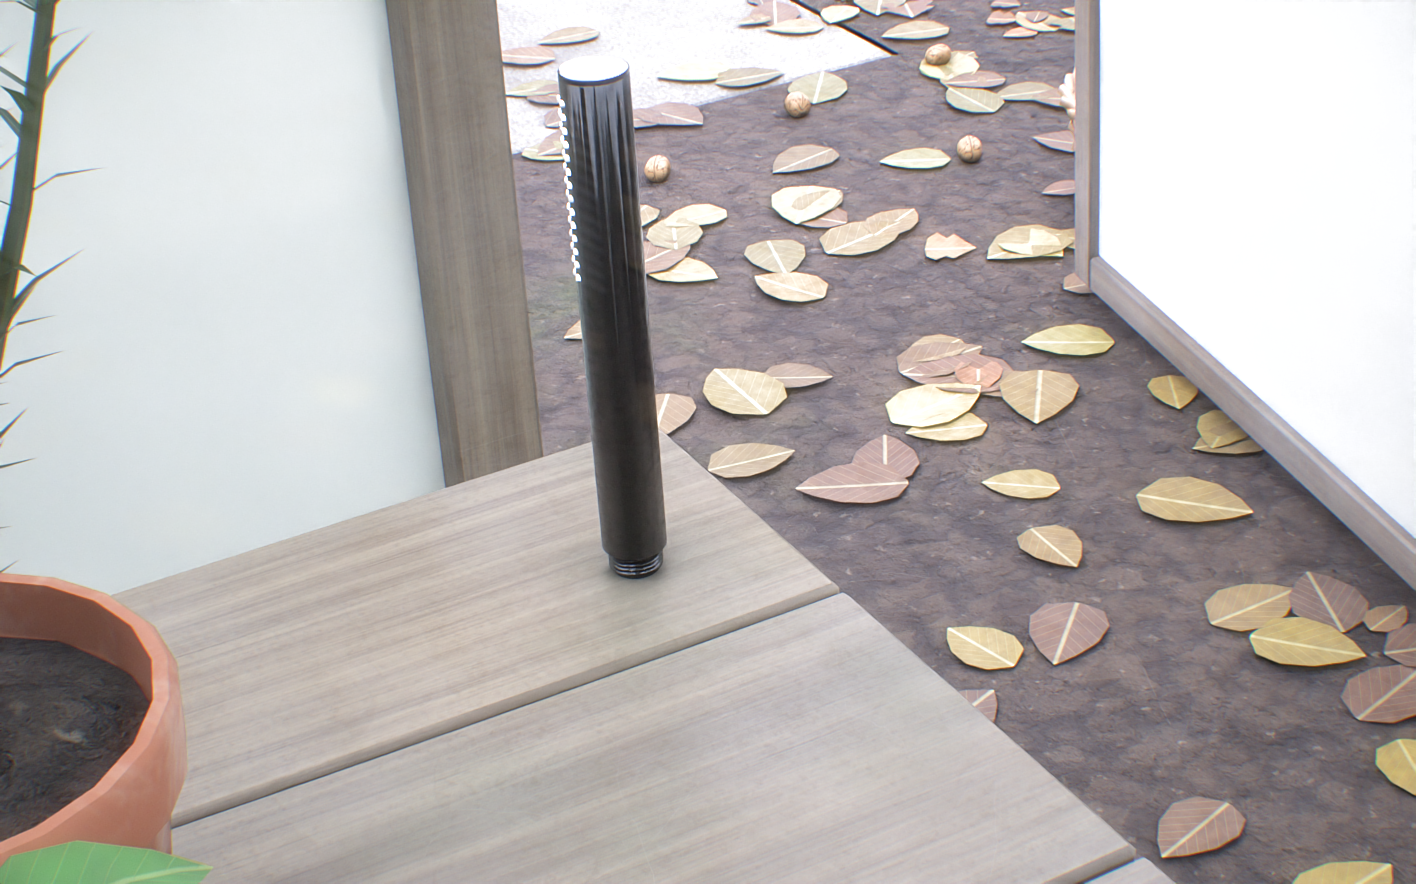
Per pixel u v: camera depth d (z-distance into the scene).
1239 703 2.057
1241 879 1.858
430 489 1.308
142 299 1.182
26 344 1.161
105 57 1.123
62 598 0.708
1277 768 1.975
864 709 0.856
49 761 0.654
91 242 1.157
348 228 1.221
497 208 1.231
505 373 1.273
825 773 0.825
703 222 2.962
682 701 0.867
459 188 1.216
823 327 2.712
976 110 3.219
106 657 0.707
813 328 2.712
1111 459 2.425
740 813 0.810
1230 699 2.063
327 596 0.942
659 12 3.644
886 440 2.479
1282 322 2.312
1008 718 2.064
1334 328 2.217
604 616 0.918
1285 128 2.226
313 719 0.871
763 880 0.779
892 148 3.137
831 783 0.820
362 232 1.226
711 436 2.517
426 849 0.803
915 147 3.136
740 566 0.942
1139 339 2.642
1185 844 1.894
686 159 3.148
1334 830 1.900
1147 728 2.037
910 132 3.180
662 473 1.007
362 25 1.180
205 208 1.179
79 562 1.223
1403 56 2.002
